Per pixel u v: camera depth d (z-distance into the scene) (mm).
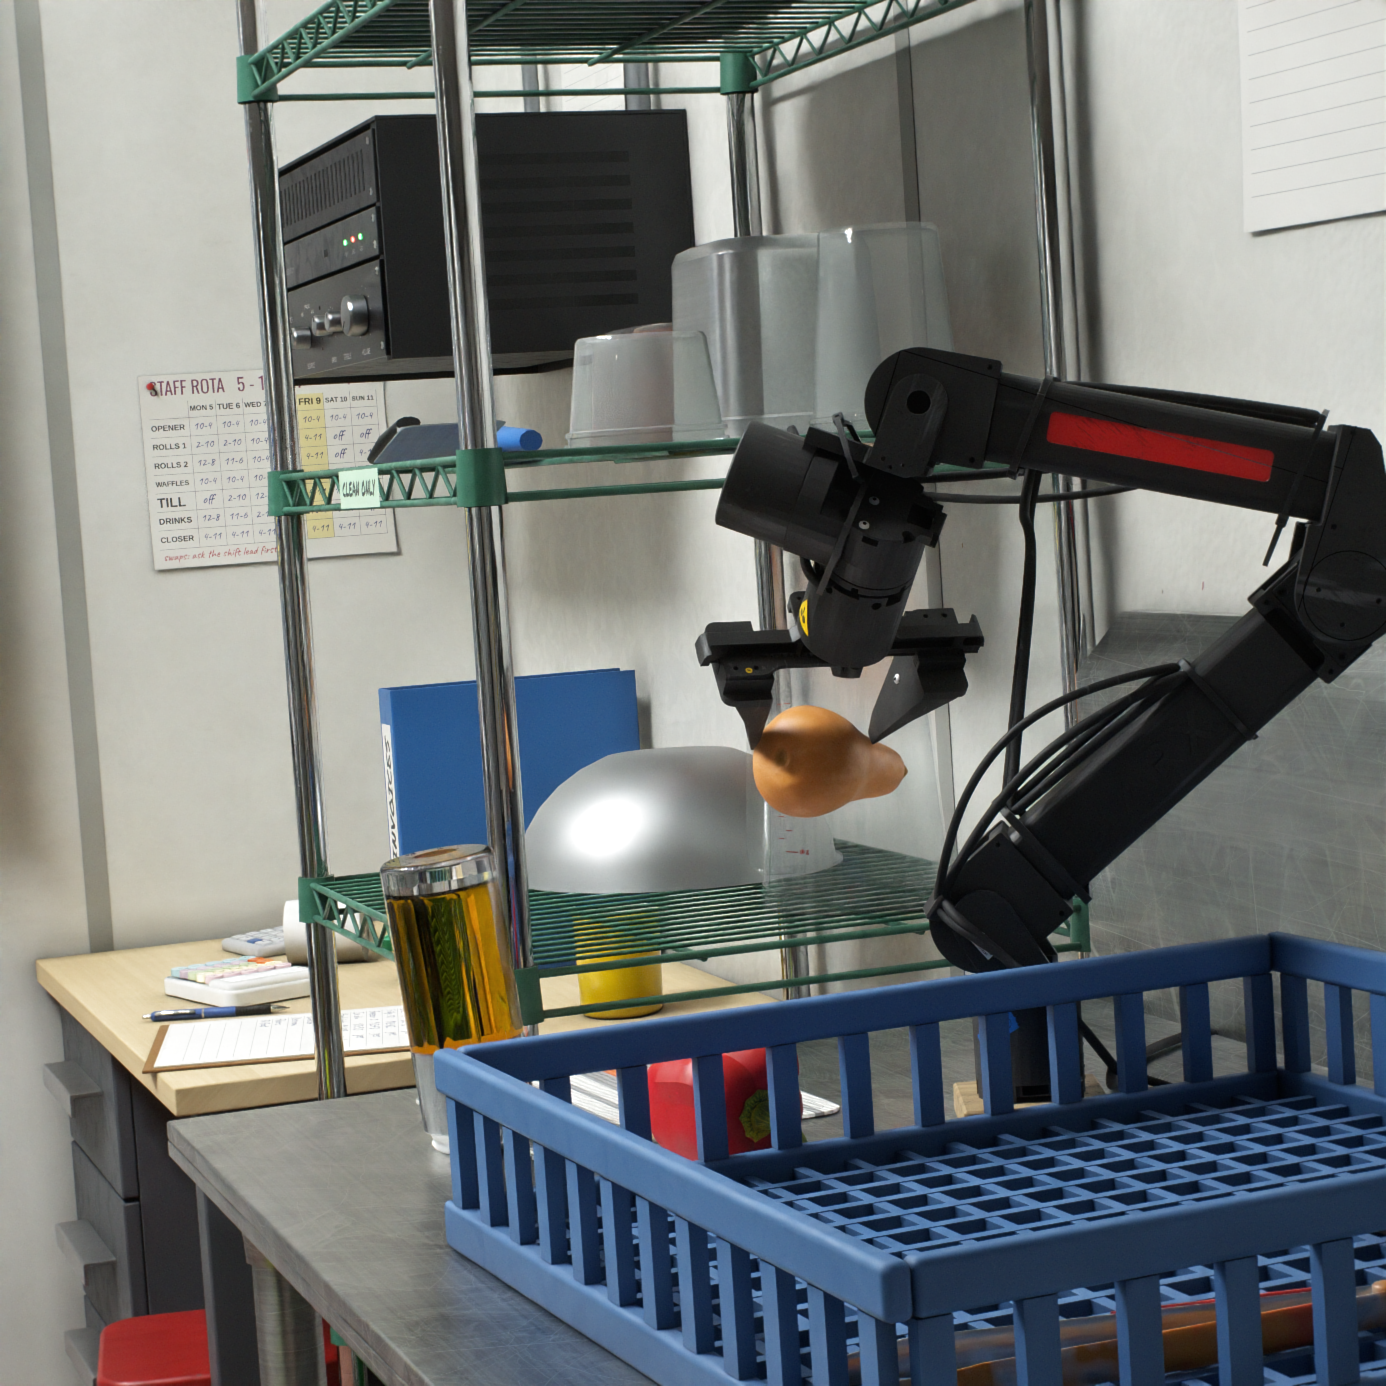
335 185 2880
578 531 3245
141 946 3390
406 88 3451
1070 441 1636
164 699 3386
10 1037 3344
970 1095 1694
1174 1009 1966
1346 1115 1621
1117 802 1648
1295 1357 1186
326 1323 2854
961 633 1758
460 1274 1447
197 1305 3058
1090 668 2044
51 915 3354
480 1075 1427
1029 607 1663
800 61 2558
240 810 3422
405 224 2737
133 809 3380
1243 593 1945
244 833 3425
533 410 3361
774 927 2103
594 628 3222
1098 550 2128
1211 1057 1663
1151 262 2021
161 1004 2982
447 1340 1336
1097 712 1623
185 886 3404
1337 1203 1108
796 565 2665
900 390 1633
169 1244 3046
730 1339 1173
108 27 3332
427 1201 1600
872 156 2435
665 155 2820
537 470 3366
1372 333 1780
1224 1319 1096
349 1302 1411
